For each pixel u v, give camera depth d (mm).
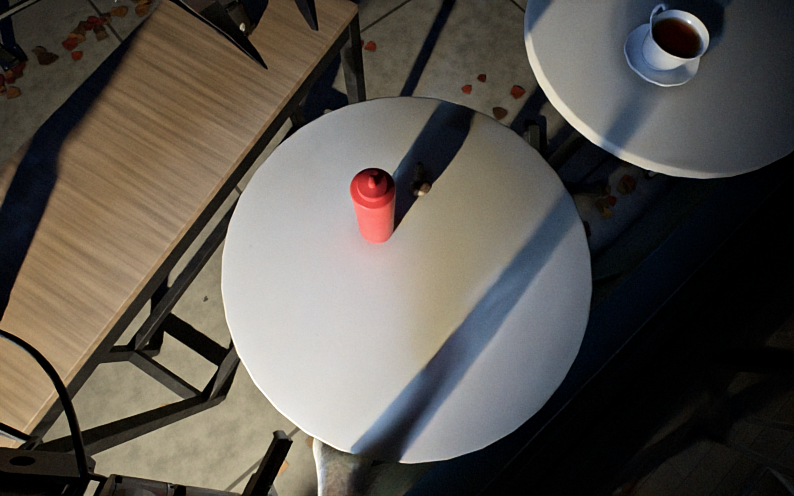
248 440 1149
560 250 571
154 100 609
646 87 651
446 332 535
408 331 534
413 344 530
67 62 1480
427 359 525
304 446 1149
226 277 547
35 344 508
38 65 1473
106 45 1505
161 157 583
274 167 594
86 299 525
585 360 703
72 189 566
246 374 1198
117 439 706
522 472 612
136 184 571
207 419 1162
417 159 604
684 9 698
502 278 557
